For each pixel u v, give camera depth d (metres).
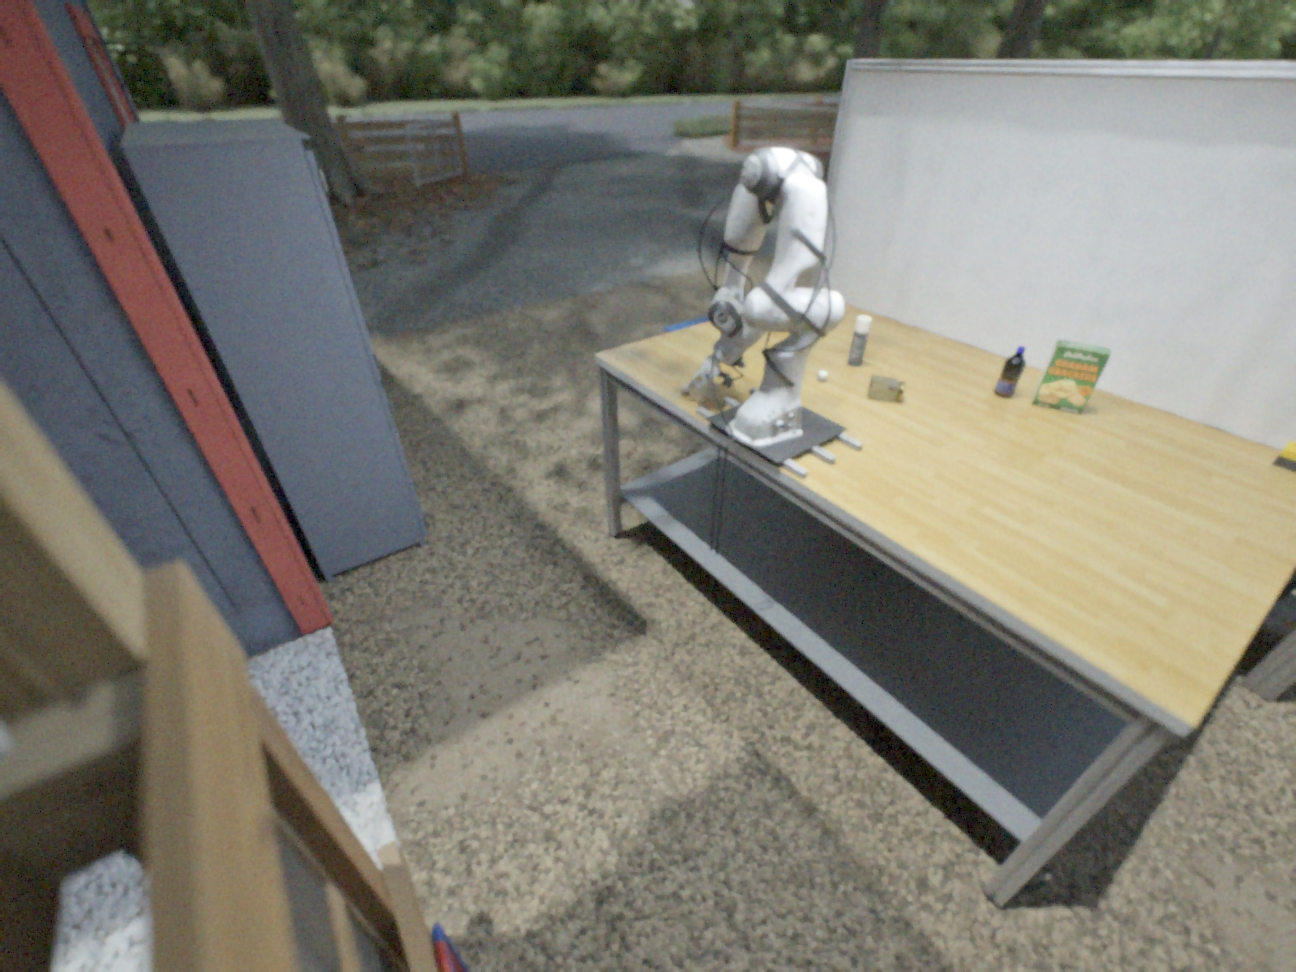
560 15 32.313
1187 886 1.534
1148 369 1.806
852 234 2.456
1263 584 1.211
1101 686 1.061
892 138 2.181
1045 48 46.123
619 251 6.587
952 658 1.830
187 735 0.519
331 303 1.901
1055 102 1.760
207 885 0.431
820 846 1.610
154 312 1.454
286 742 0.836
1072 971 1.393
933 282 2.254
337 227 7.428
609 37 32.261
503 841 1.616
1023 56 9.883
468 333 4.593
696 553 2.212
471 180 10.264
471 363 4.141
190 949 0.394
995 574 1.230
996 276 2.067
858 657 1.831
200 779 0.495
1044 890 1.528
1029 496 1.452
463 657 2.106
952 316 2.240
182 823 0.459
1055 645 1.094
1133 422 1.754
